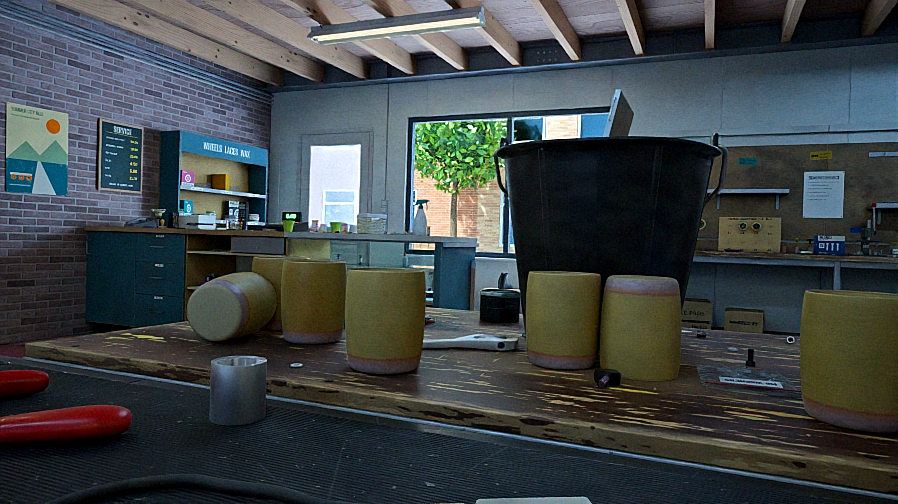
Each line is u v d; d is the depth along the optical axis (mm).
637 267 764
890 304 449
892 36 4965
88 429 406
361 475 372
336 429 459
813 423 480
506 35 5759
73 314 5344
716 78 5648
